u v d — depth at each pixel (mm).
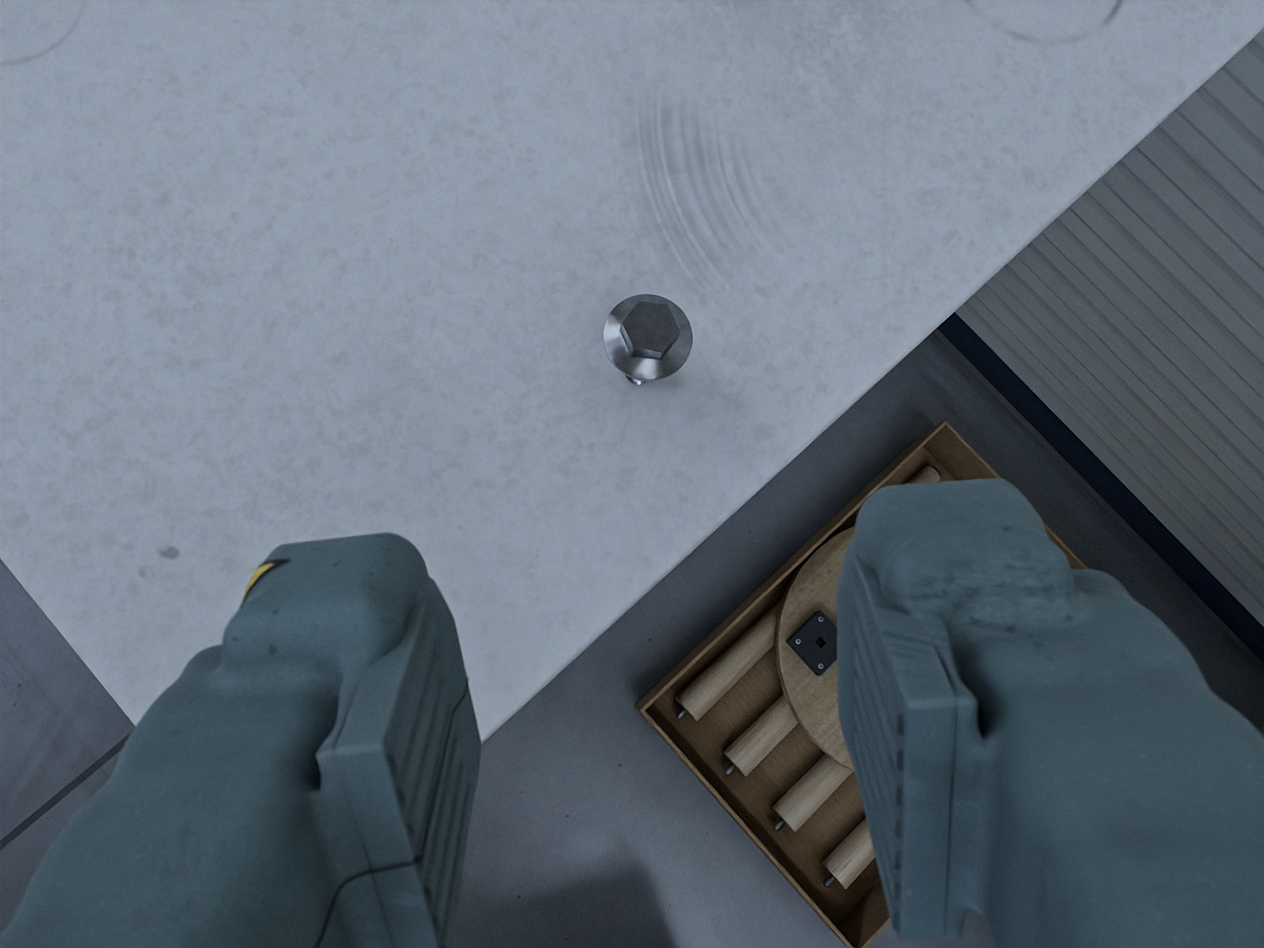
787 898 983
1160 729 92
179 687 118
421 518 299
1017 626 110
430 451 304
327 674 116
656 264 325
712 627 1037
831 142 341
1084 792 86
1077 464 1101
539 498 304
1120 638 107
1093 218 818
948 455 1065
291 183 320
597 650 1021
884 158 342
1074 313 921
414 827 106
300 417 303
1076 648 106
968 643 111
